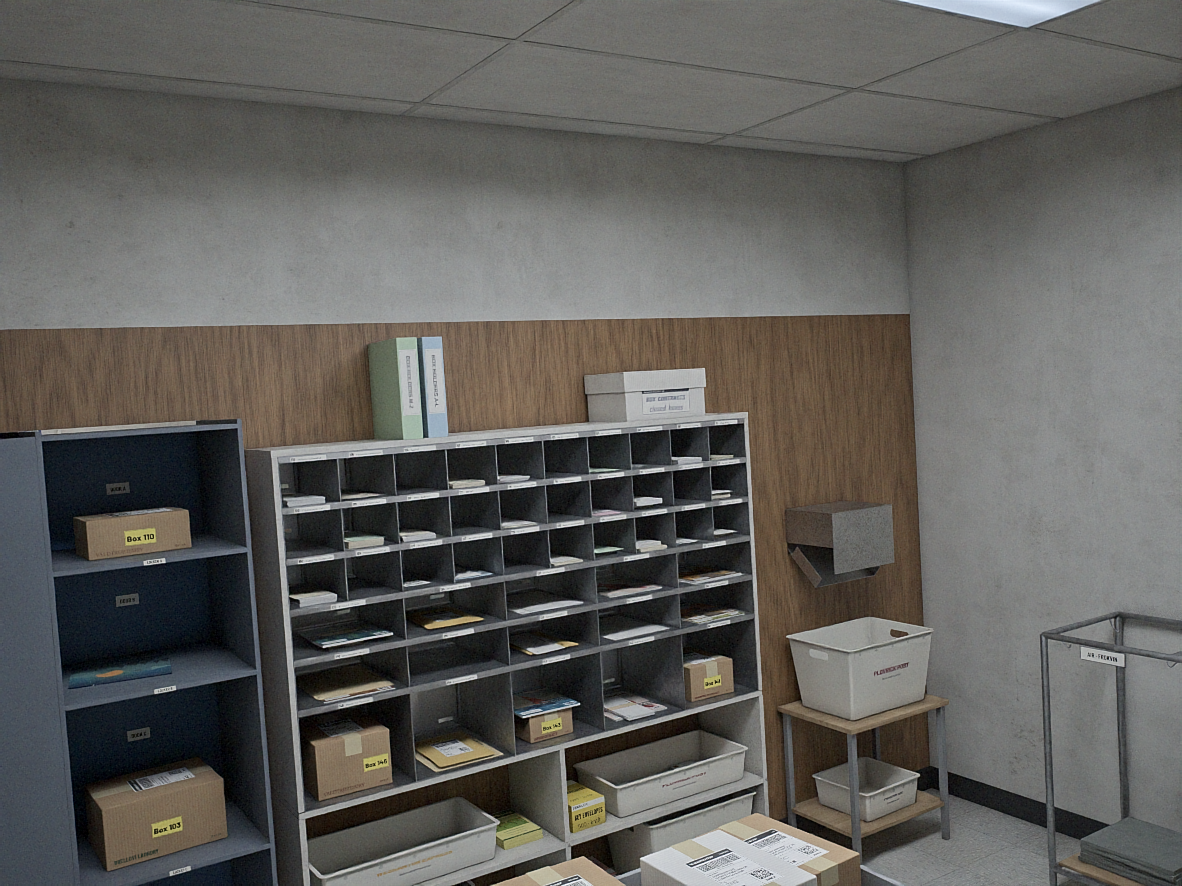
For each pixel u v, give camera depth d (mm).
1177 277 3621
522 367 3575
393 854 3090
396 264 3329
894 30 2799
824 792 4178
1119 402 3831
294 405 3161
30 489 2460
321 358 3203
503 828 3437
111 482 2995
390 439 3160
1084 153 3868
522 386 3576
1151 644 3801
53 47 2546
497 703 3348
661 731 4029
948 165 4371
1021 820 4310
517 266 3560
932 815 4411
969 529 4426
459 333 3448
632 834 3692
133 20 2405
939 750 4161
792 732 4257
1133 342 3769
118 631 3010
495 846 3374
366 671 3271
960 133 4070
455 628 3183
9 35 2451
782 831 2170
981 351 4307
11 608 2442
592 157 3716
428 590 3108
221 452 2875
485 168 3492
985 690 4422
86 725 2968
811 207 4280
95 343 2868
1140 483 3789
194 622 3120
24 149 2771
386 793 3046
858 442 4440
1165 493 3715
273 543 2907
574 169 3677
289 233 3147
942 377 4481
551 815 3436
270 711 3074
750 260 4110
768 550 4177
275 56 2708
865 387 4458
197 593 3123
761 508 4155
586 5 2483
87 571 2527
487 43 2707
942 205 4412
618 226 3778
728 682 3788
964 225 4328
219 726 3161
